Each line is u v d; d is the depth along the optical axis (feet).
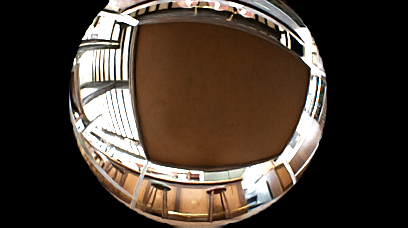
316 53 1.933
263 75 2.030
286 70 1.955
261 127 2.494
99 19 2.420
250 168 11.301
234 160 2.929
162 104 2.246
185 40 1.820
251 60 1.932
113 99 9.969
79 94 1.846
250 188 8.829
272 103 2.258
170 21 1.639
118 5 0.952
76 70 1.374
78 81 1.657
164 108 2.277
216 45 1.854
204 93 2.169
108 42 5.707
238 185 4.641
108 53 7.921
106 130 11.389
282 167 4.883
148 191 3.673
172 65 1.980
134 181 4.034
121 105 10.221
